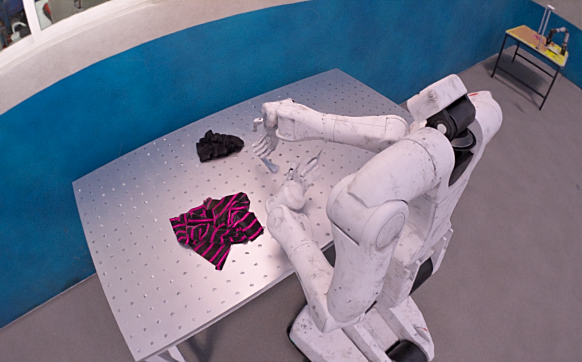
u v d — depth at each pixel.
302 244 0.746
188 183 1.173
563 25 3.939
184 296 0.867
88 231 0.991
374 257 0.460
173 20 1.126
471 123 0.560
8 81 0.761
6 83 0.758
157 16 1.067
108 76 1.082
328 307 0.566
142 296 0.851
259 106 1.526
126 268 0.910
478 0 2.801
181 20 1.151
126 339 0.748
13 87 0.790
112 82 1.111
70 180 1.212
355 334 1.106
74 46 0.899
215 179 1.192
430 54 2.776
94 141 1.205
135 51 1.101
